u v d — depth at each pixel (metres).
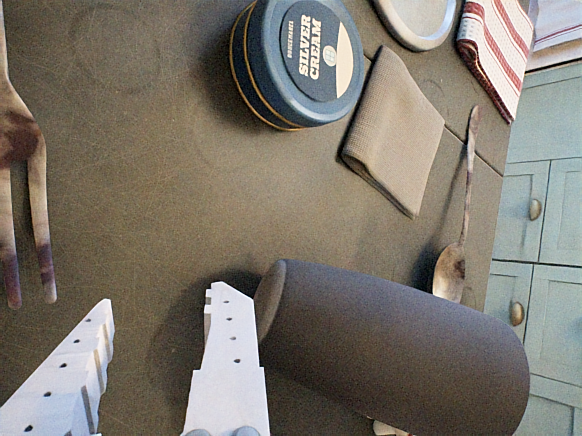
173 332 0.226
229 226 0.249
